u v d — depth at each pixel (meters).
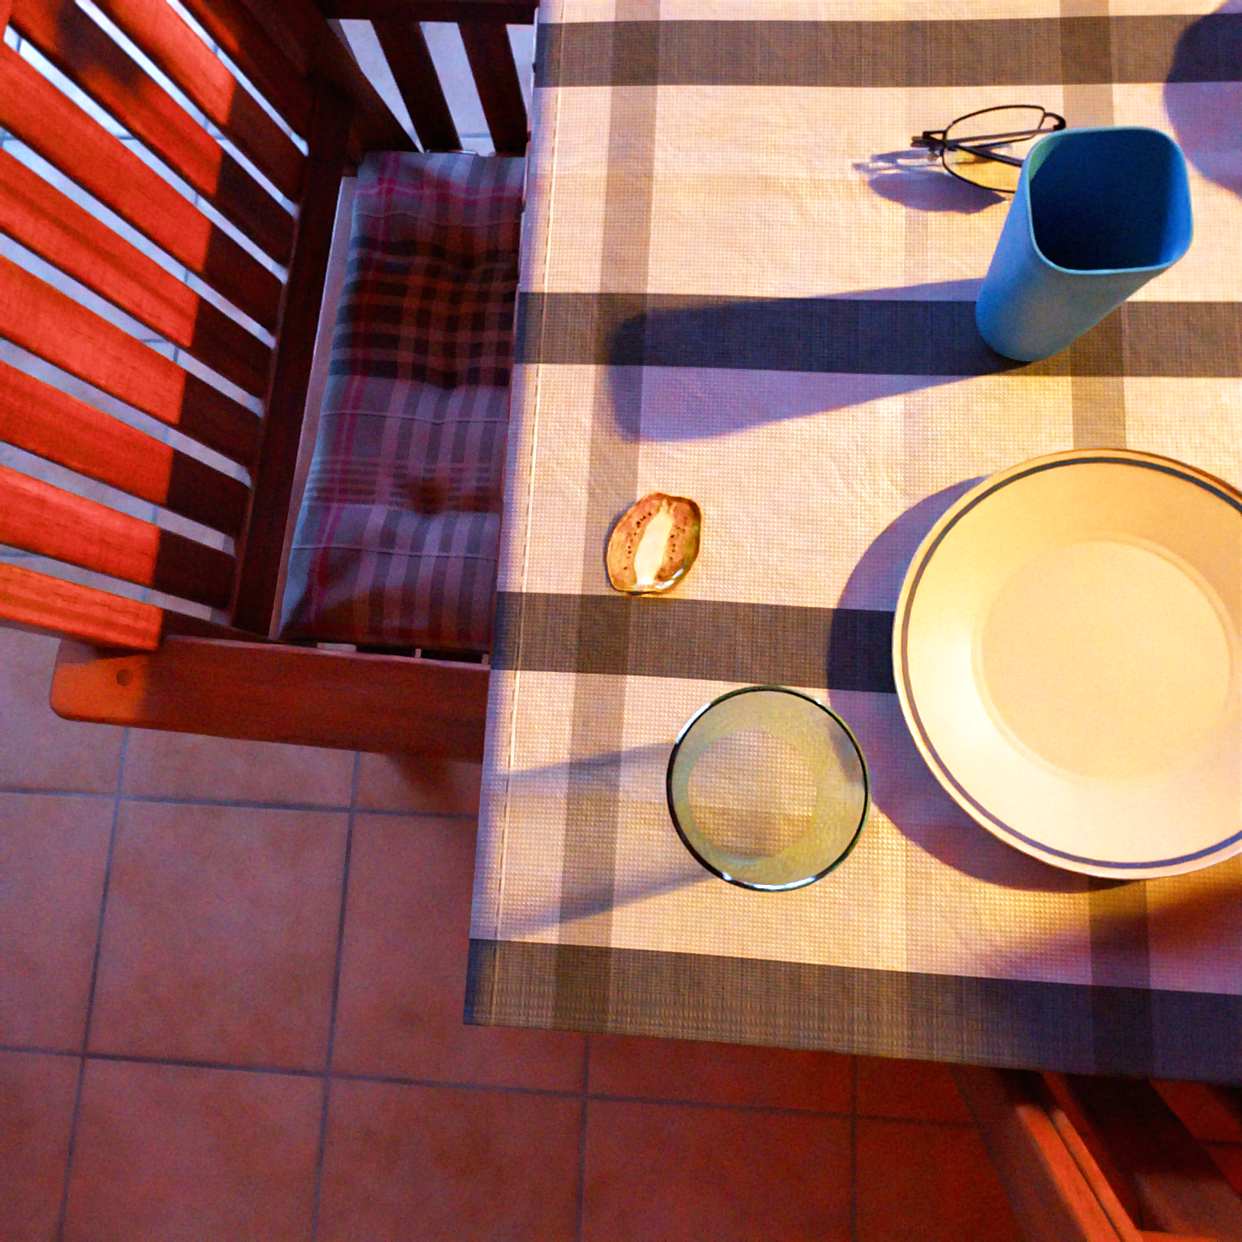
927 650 0.451
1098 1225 0.357
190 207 0.679
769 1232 1.129
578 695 0.472
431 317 0.827
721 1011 0.441
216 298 1.404
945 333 0.490
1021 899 0.440
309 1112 1.193
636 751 0.465
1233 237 0.487
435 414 0.819
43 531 0.576
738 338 0.499
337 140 0.834
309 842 1.253
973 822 0.447
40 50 0.566
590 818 0.462
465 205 0.854
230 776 1.277
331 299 0.939
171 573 0.677
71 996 1.242
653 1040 1.177
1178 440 0.471
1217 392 0.474
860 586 0.471
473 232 0.851
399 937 1.222
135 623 0.623
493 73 0.845
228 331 0.721
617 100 0.529
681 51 0.531
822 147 0.514
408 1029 1.202
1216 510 0.451
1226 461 0.467
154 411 0.656
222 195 0.709
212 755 1.284
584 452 0.494
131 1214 1.188
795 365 0.494
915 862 0.446
